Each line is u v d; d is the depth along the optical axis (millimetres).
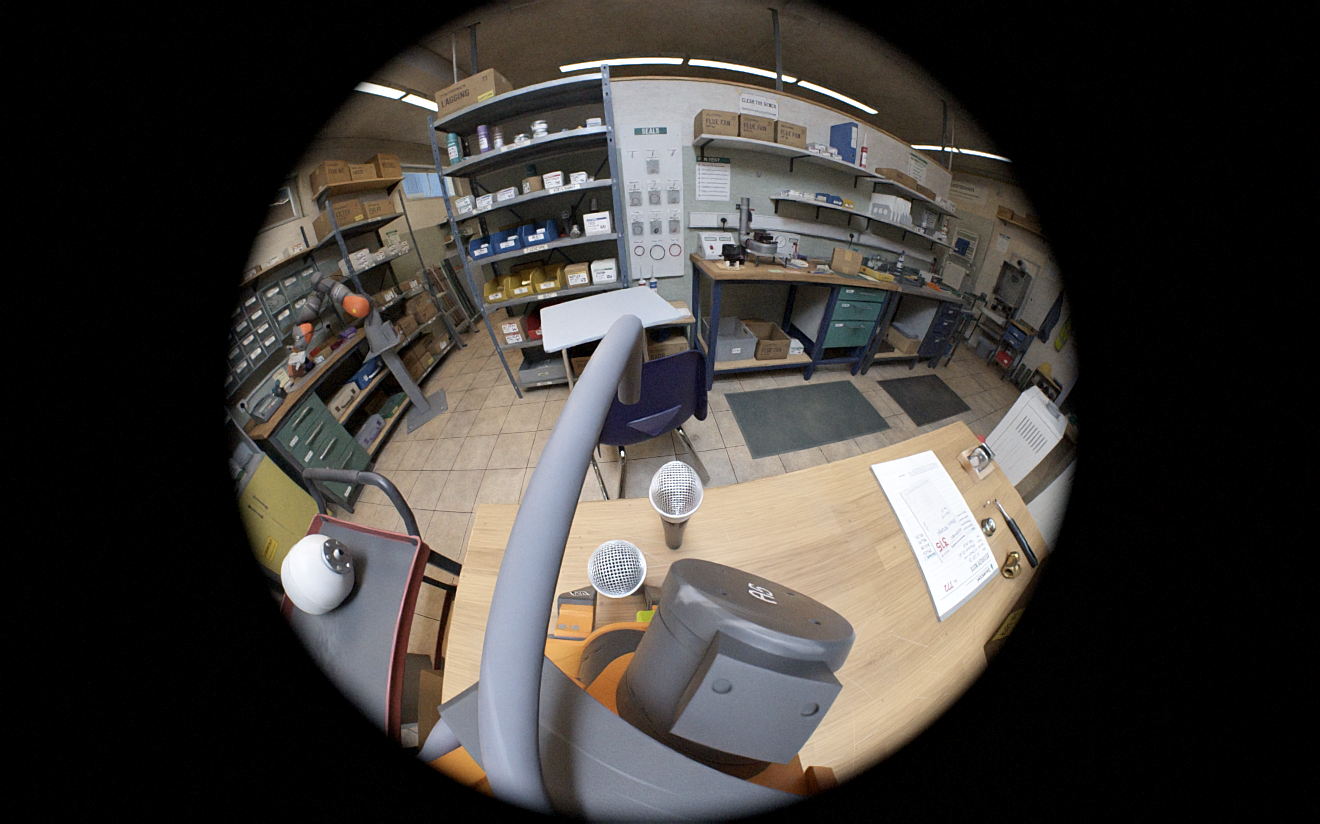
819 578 263
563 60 1109
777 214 1484
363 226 1227
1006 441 557
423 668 488
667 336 1801
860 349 1733
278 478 563
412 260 2208
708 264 1361
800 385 1813
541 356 2009
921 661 129
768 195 1393
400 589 253
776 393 1759
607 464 1399
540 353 1989
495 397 1918
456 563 378
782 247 1491
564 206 1363
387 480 290
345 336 1217
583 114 984
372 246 1561
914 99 758
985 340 2096
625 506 377
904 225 1222
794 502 356
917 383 1739
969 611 141
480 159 826
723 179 1323
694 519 354
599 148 1145
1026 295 1196
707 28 775
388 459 1420
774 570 284
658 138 1115
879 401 1616
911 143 1646
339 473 268
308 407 784
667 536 289
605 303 1212
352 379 1274
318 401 882
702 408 972
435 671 375
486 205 994
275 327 640
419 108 998
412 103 867
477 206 1009
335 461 971
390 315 1956
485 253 1180
